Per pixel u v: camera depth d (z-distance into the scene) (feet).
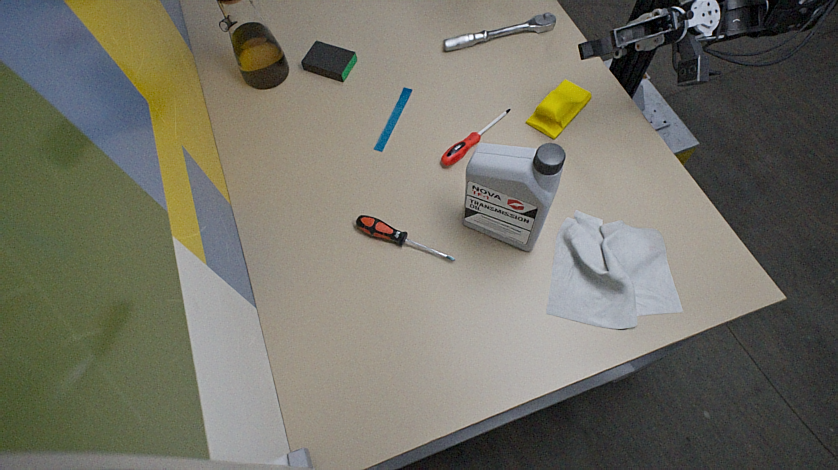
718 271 2.848
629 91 4.290
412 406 2.631
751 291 2.786
